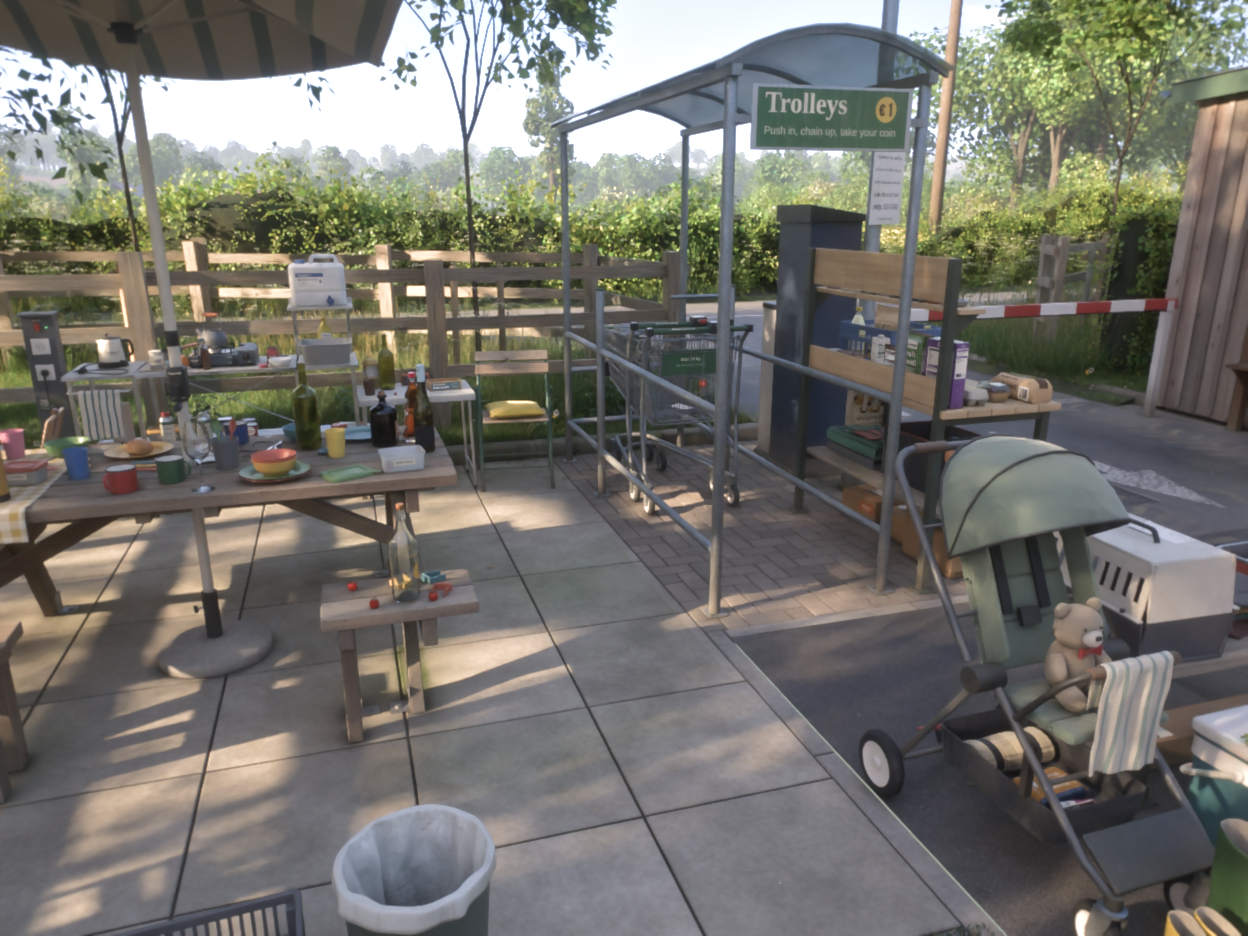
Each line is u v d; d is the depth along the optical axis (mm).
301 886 2257
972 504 2197
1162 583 2340
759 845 2394
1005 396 3900
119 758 2785
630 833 2441
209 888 2253
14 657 3413
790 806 2550
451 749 2819
